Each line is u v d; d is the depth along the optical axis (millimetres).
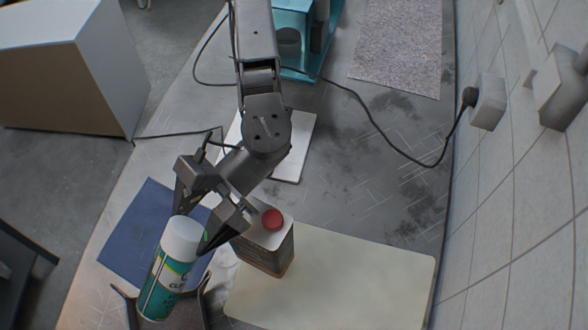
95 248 738
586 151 299
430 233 763
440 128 907
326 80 963
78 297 674
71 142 1970
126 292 690
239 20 556
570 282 269
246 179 503
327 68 1009
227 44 1064
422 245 750
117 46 1685
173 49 2352
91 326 642
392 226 774
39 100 1692
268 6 565
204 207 797
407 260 729
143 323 655
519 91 529
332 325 663
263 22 556
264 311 678
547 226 354
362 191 818
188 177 435
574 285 260
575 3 339
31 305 1438
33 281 1510
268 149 436
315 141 886
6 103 1741
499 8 683
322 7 853
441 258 768
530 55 449
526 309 339
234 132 885
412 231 767
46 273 1543
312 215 789
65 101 1683
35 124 1915
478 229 592
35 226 1677
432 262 725
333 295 695
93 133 1929
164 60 2298
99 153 1929
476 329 456
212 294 698
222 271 724
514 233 442
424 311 671
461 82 967
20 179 1830
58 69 1466
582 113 318
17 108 1778
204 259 736
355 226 775
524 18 498
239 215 485
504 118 583
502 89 595
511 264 421
